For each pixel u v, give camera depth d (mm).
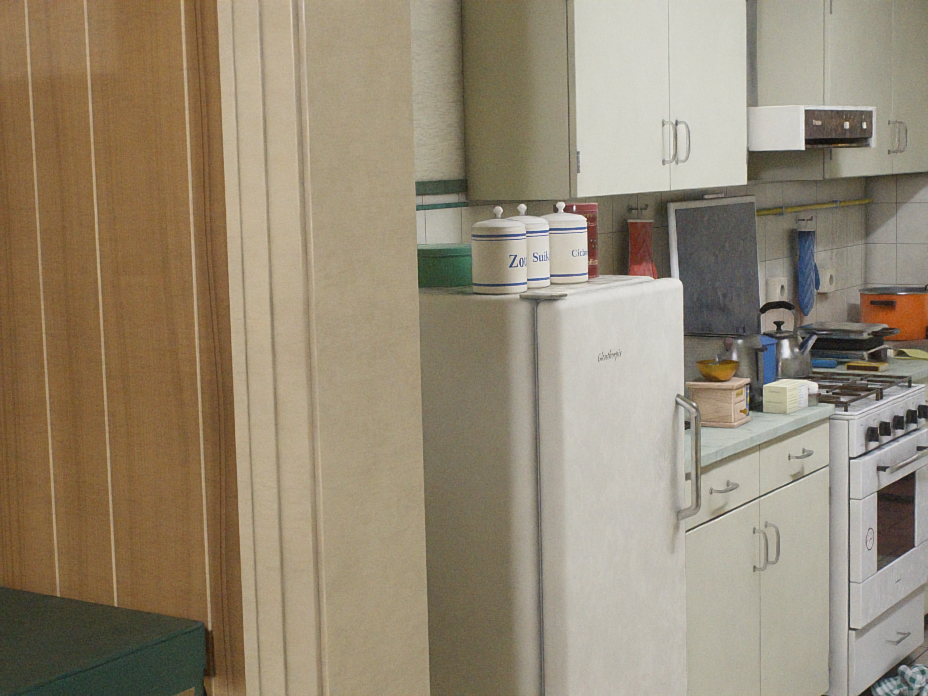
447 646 3400
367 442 1935
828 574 4571
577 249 3494
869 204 6220
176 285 1950
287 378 1860
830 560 4585
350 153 1884
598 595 3353
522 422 3242
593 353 3291
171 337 1964
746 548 4091
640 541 3499
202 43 1887
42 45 2025
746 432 4102
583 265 3510
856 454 4515
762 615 4194
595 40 3828
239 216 1859
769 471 4191
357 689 1939
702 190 5030
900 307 5846
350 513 1913
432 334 3333
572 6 3744
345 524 1906
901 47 5592
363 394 1924
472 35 3892
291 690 1908
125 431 2022
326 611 1883
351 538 1917
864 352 5227
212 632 1981
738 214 5102
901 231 6166
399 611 2004
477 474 3312
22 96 2053
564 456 3216
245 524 1904
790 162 5158
